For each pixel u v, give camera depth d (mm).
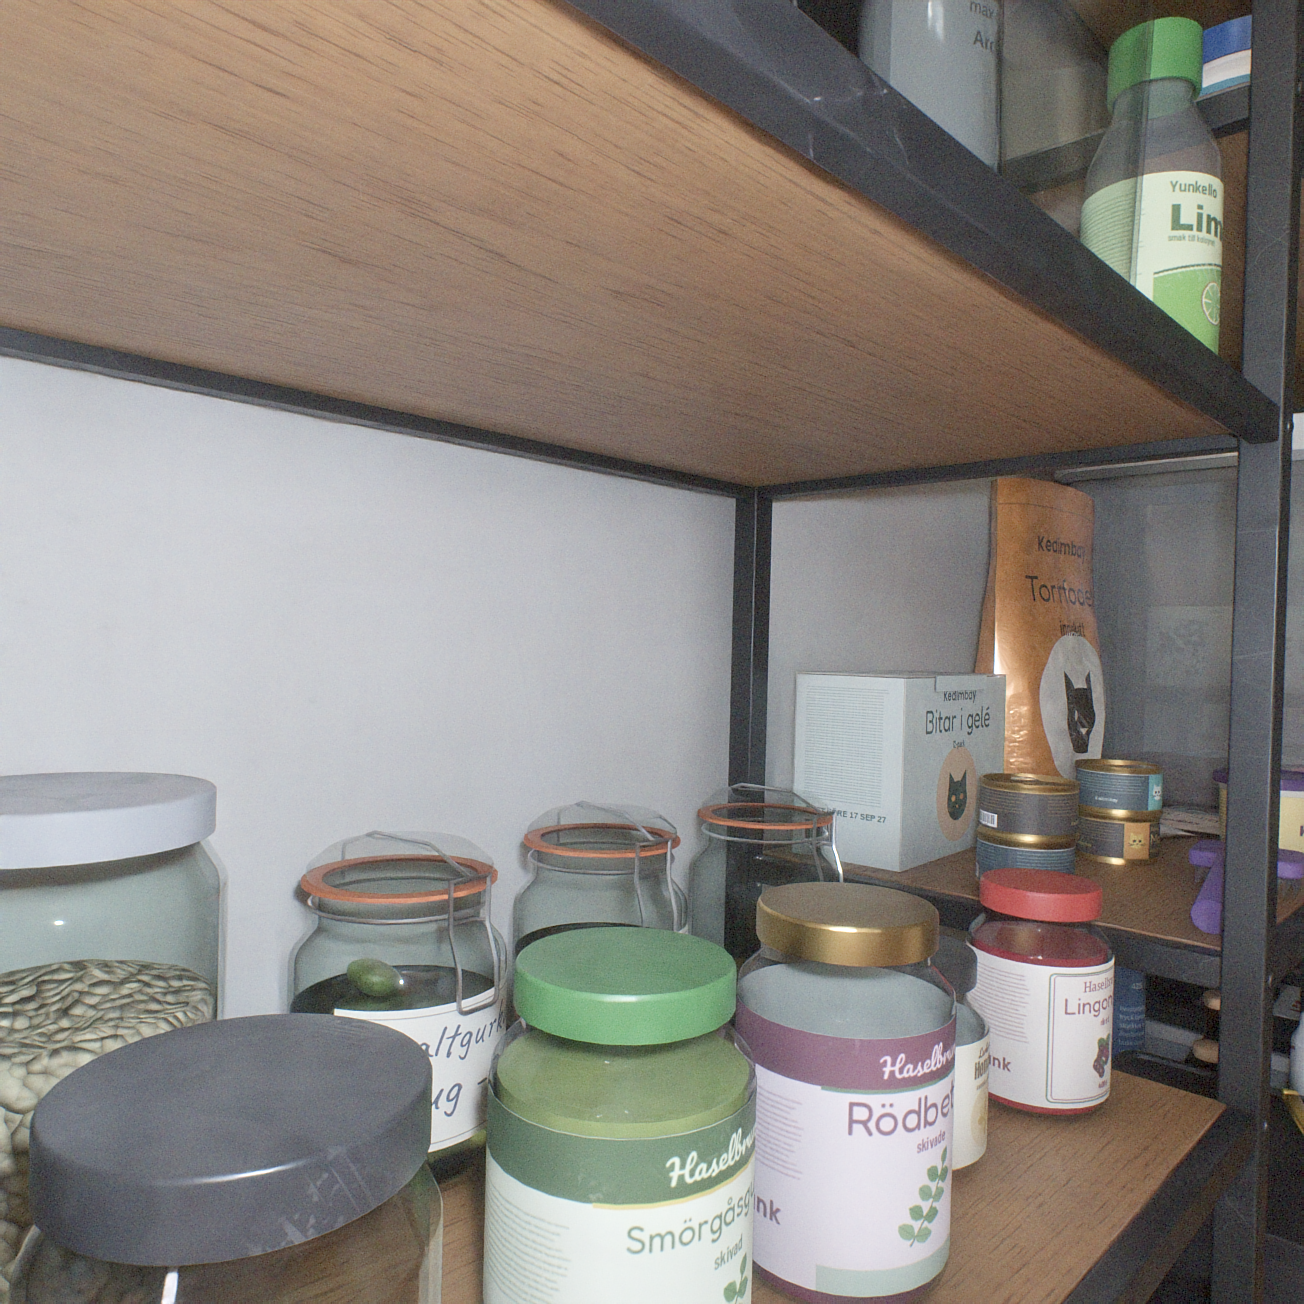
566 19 197
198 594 501
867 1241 356
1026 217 293
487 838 637
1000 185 280
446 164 259
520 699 654
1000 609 953
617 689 718
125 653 477
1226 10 1199
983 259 293
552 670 673
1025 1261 397
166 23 202
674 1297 283
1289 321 529
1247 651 537
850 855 758
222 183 273
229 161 261
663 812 757
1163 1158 482
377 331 403
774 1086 369
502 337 406
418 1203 427
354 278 344
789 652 870
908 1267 360
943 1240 374
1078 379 447
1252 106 538
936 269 322
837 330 386
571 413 539
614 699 716
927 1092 363
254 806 525
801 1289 364
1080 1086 514
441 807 611
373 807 577
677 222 291
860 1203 356
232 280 349
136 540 479
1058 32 1251
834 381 460
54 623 455
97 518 467
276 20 200
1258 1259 536
